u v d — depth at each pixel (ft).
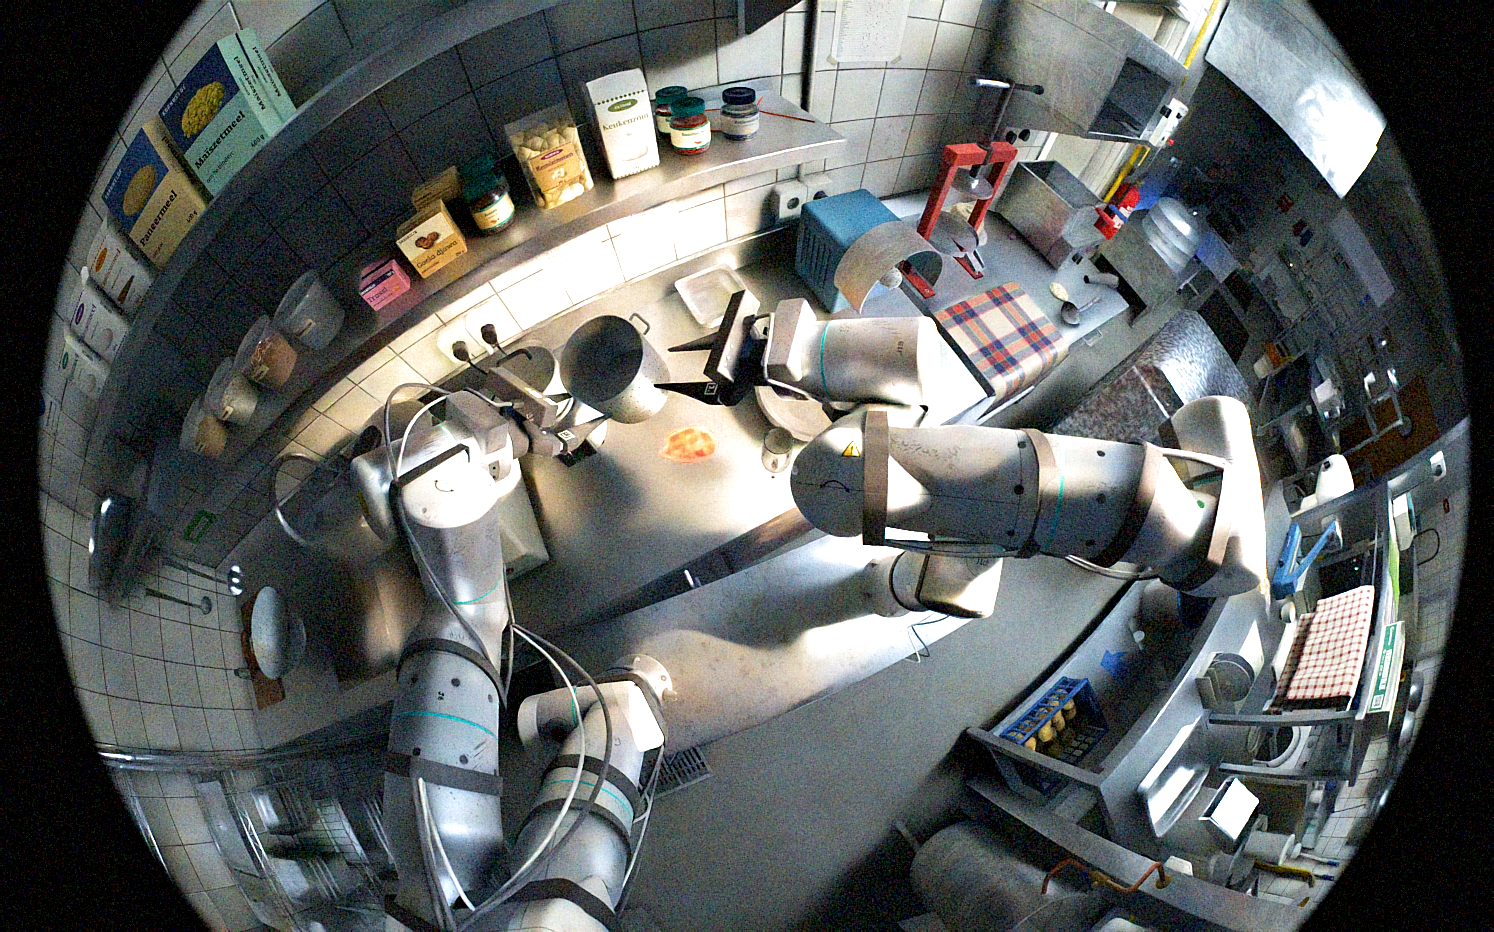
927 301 3.665
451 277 1.587
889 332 1.353
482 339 2.790
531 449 1.723
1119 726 4.023
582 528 2.890
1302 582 2.241
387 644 3.223
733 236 3.447
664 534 2.884
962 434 1.088
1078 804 3.410
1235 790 1.165
